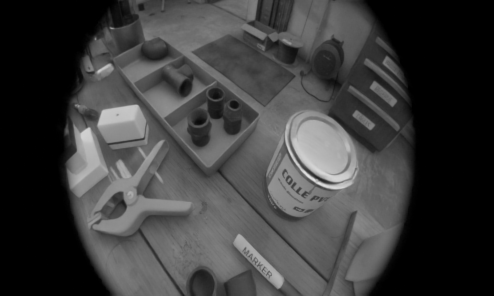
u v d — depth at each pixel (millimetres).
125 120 263
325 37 1389
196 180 293
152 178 284
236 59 1465
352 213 290
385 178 999
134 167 289
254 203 284
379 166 1046
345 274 222
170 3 2109
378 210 871
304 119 220
